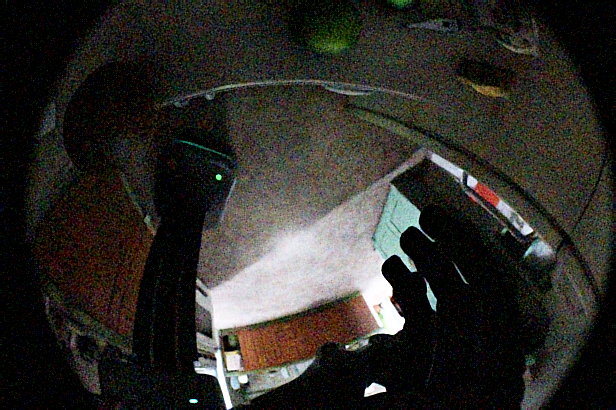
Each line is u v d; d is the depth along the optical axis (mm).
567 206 115
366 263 2491
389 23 97
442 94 167
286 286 2093
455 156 421
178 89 86
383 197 1660
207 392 171
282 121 911
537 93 118
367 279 2981
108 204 462
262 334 2483
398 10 74
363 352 67
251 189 1112
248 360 2090
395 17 93
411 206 1325
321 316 2822
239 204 1146
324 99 905
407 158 1443
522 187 239
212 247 1284
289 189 1225
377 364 60
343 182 1361
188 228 651
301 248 1697
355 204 1574
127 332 359
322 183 1296
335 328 2655
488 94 155
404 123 593
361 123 1085
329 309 2931
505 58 149
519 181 245
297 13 64
